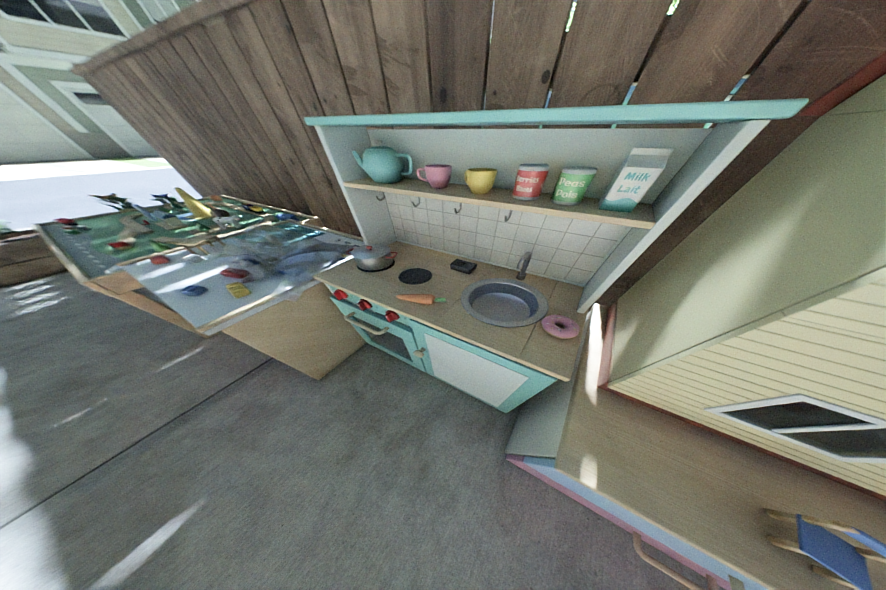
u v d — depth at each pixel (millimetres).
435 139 421
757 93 333
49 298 1198
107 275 669
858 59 282
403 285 518
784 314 156
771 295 171
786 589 204
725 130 221
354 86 609
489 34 423
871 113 175
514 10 382
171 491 557
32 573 454
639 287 418
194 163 1504
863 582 189
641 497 255
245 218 1144
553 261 499
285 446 637
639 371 277
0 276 1261
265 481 573
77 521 514
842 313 138
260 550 479
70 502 540
